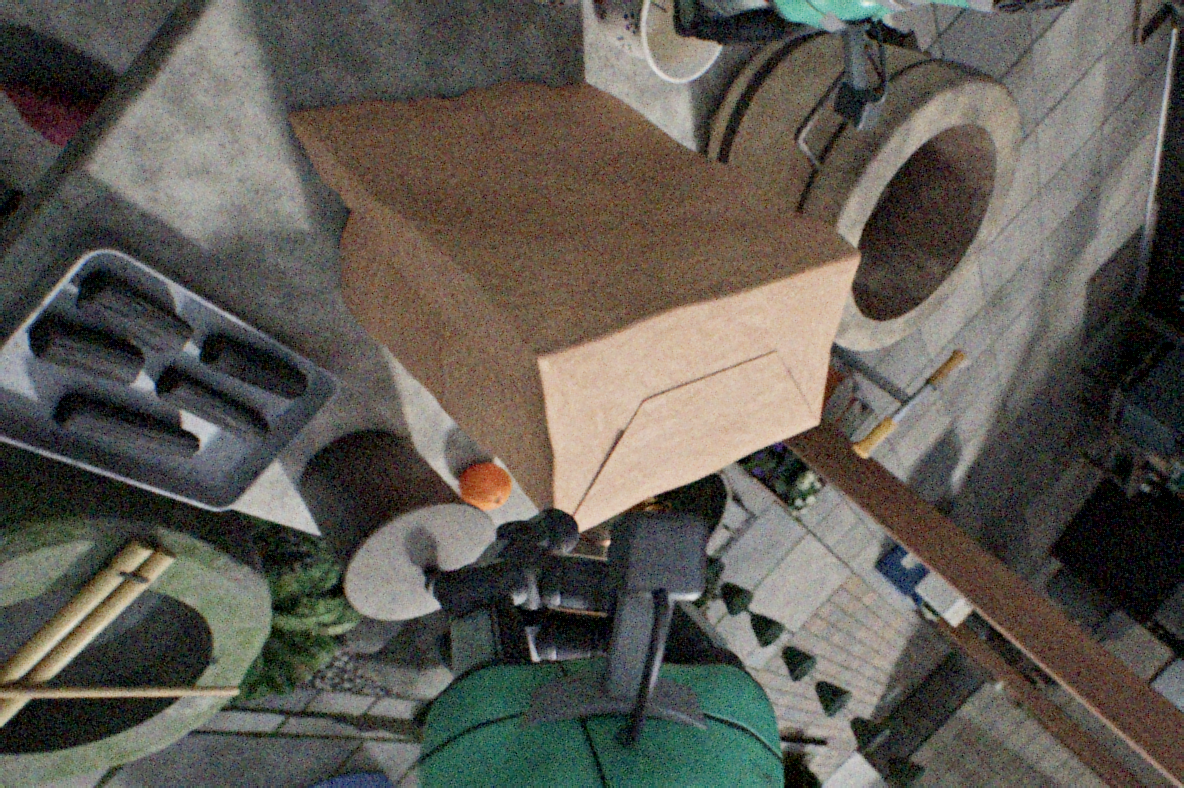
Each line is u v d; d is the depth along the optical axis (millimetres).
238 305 644
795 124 723
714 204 566
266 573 1681
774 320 535
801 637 4177
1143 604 6386
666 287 488
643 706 163
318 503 764
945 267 882
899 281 891
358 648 1858
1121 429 4403
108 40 814
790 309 538
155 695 964
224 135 562
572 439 487
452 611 236
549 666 201
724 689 205
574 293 466
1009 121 759
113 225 556
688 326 485
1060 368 3979
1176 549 6101
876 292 881
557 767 171
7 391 578
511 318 442
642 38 622
